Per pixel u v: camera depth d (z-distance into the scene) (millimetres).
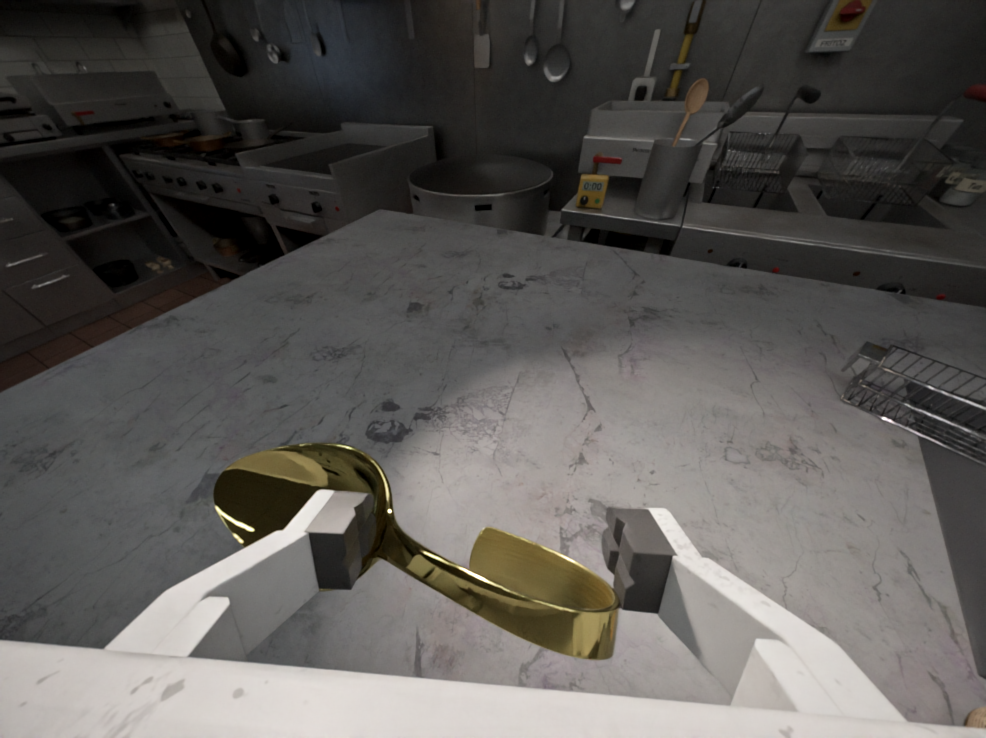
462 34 1359
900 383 441
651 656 250
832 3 882
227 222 2449
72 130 1999
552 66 1289
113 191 2196
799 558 295
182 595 58
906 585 278
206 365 511
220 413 439
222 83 2111
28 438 419
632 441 388
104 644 265
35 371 1774
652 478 354
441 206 1158
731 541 307
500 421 416
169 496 356
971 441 370
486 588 67
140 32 2161
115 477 375
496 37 1313
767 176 1041
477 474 364
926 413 365
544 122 1421
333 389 465
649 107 1063
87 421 436
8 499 359
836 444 377
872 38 924
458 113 1561
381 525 97
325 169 1400
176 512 343
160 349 544
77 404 459
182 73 2217
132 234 2449
